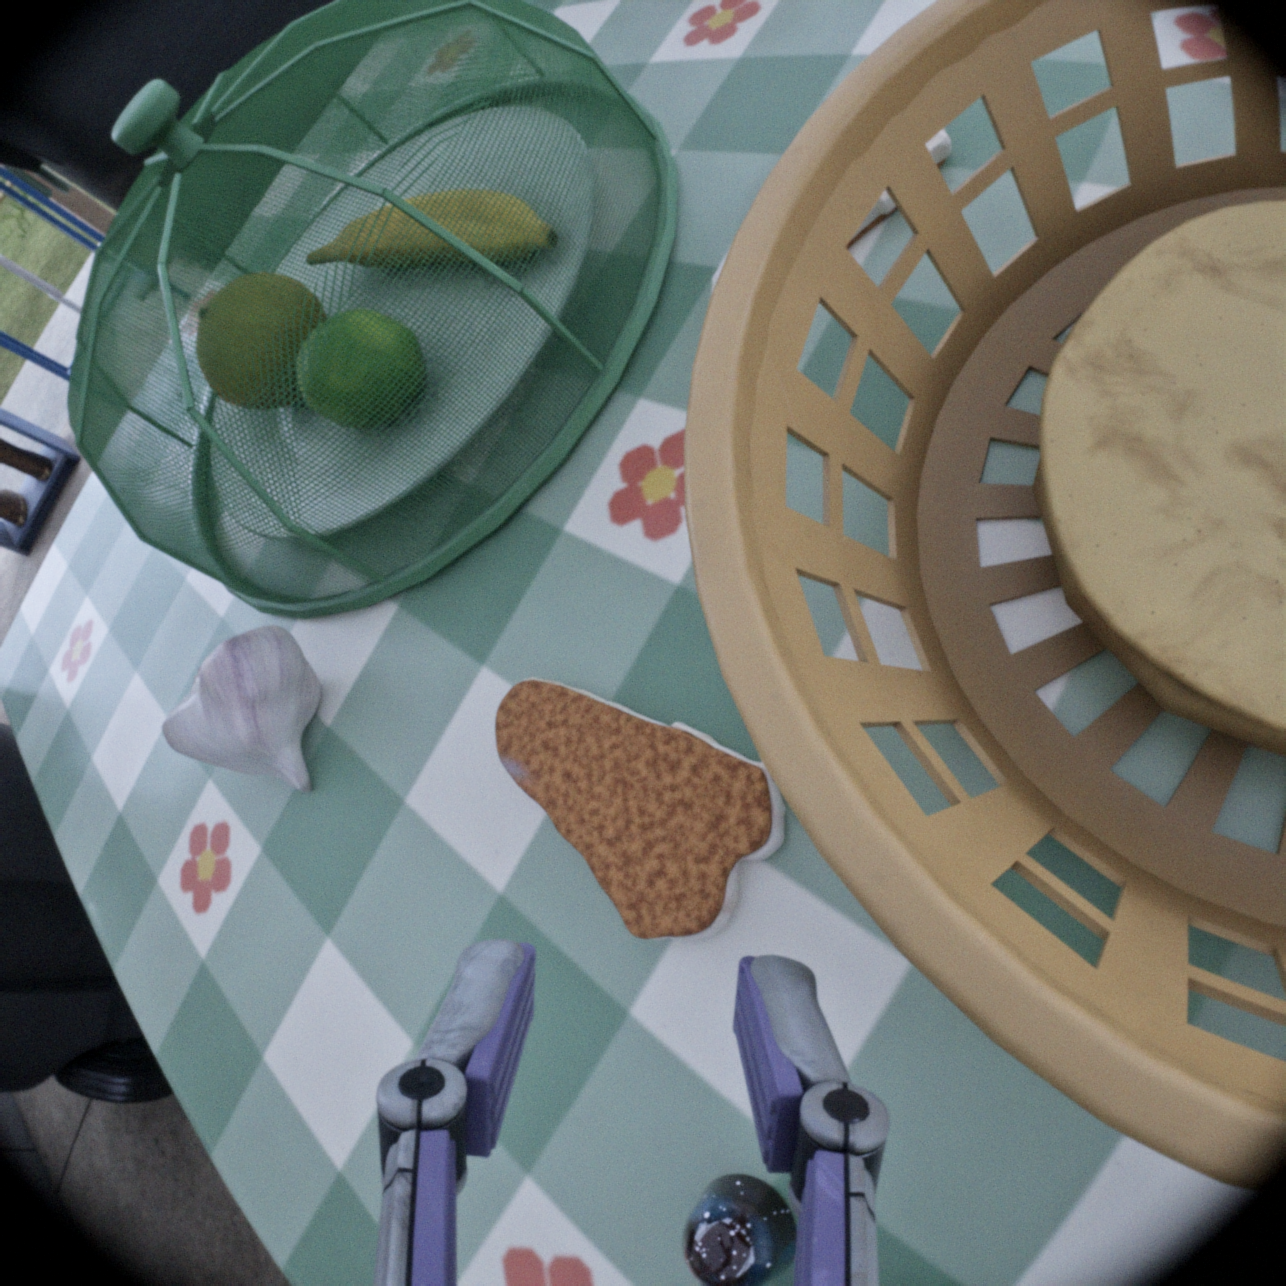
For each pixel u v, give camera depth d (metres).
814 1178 0.081
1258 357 0.153
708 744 0.215
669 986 0.209
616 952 0.220
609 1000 0.216
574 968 0.225
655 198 0.298
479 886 0.251
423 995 0.247
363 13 0.265
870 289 0.193
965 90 0.179
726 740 0.225
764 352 0.173
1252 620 0.139
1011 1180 0.155
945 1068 0.170
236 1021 0.286
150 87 0.251
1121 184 0.218
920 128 0.181
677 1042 0.203
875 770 0.137
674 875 0.207
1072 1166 0.150
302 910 0.287
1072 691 0.184
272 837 0.308
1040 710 0.184
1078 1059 0.094
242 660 0.278
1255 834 0.155
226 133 0.261
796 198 0.170
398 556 0.297
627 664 0.251
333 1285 0.226
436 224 0.233
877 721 0.152
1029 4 0.166
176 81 0.687
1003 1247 0.150
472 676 0.282
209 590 0.394
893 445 0.229
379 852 0.277
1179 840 0.160
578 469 0.290
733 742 0.224
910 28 0.169
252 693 0.279
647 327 0.297
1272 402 0.149
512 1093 0.221
